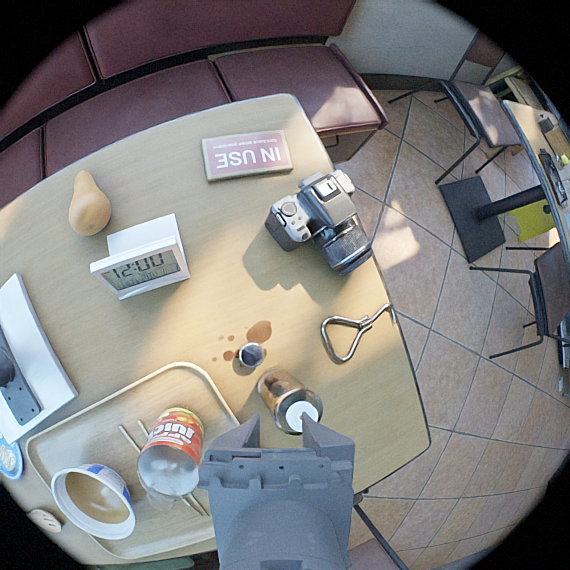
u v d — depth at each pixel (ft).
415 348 4.219
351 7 1.991
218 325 1.372
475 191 4.653
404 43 3.065
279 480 0.433
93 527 0.948
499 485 4.692
